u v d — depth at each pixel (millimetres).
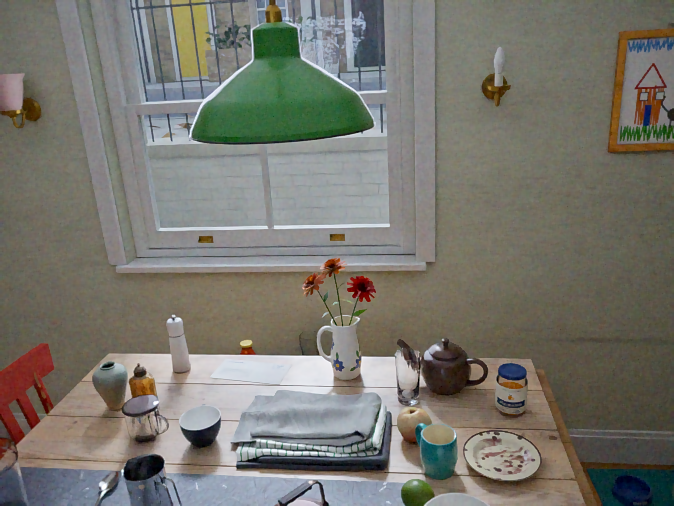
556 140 1946
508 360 1690
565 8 1809
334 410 1417
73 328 2447
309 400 1507
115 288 2355
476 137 1976
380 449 1302
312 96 987
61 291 2392
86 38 2035
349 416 1397
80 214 2261
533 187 2009
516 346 2222
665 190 1958
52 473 1329
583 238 2048
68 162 2193
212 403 1566
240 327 2345
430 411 1475
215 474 1297
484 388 1560
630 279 2077
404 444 1358
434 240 2100
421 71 1908
